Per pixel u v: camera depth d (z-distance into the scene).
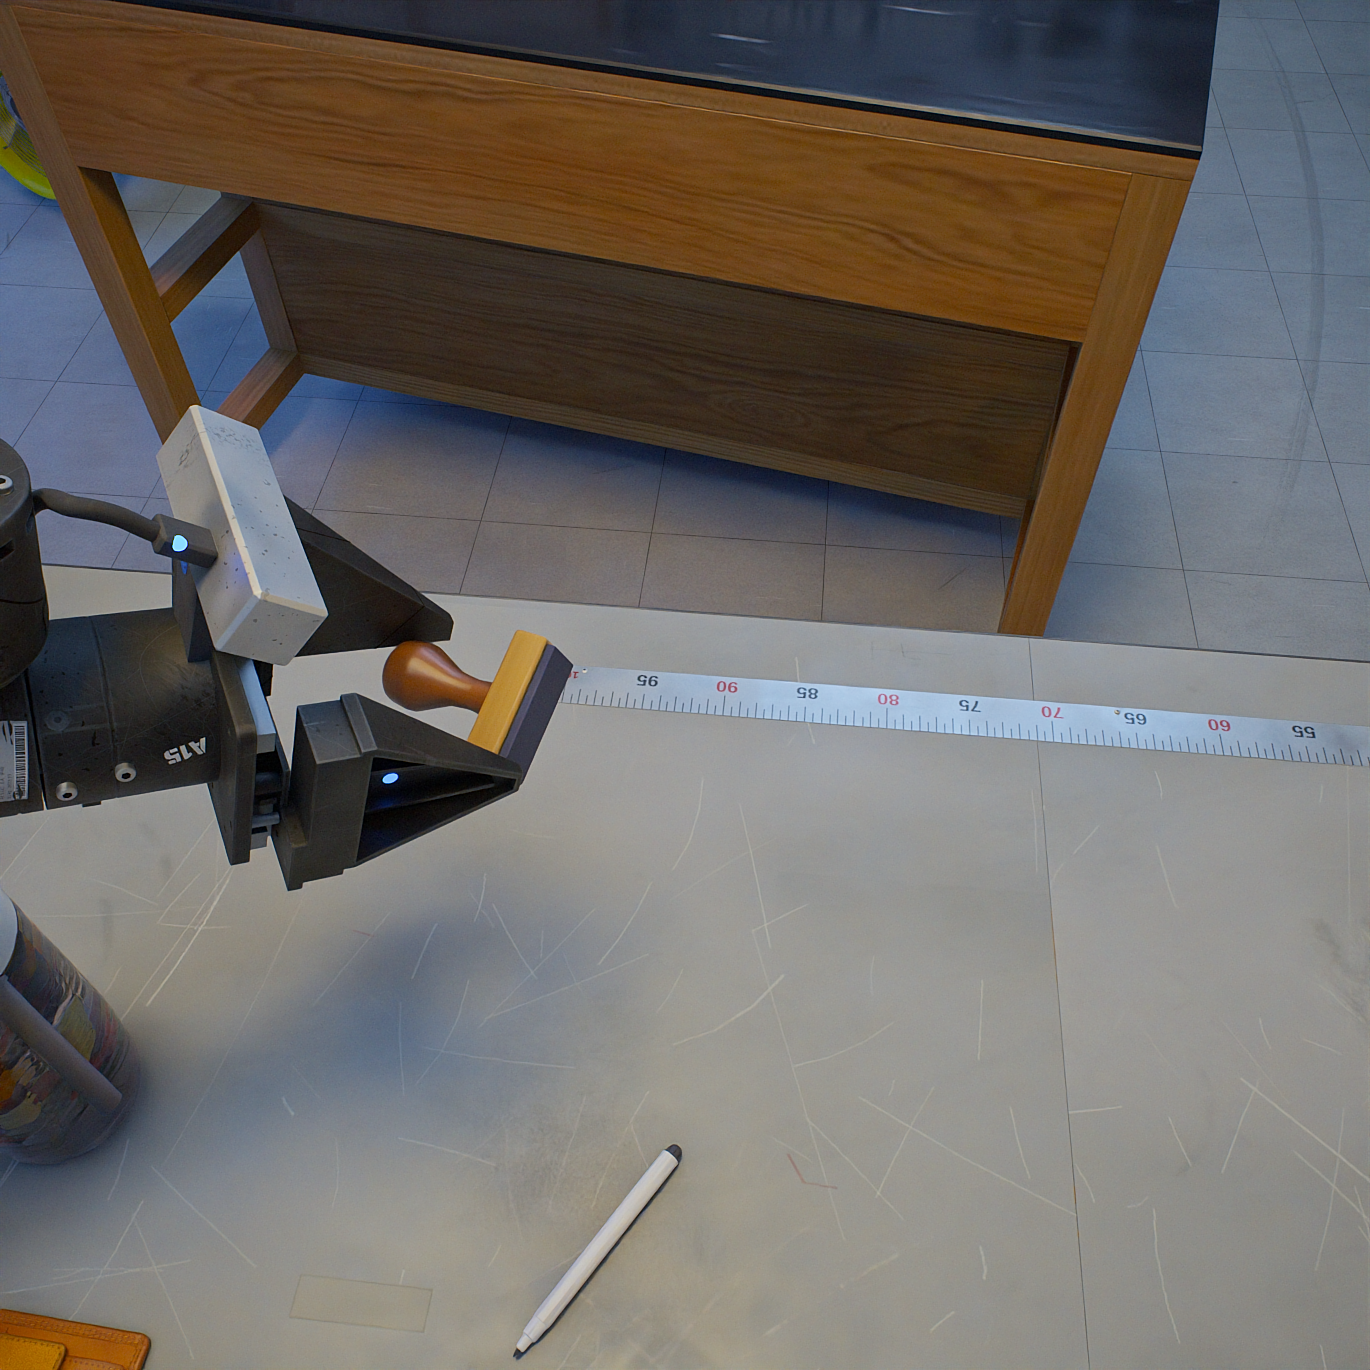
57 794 0.396
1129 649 0.802
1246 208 2.795
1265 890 0.694
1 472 0.345
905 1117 0.617
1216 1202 0.591
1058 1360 0.550
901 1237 0.582
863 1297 0.566
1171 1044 0.639
